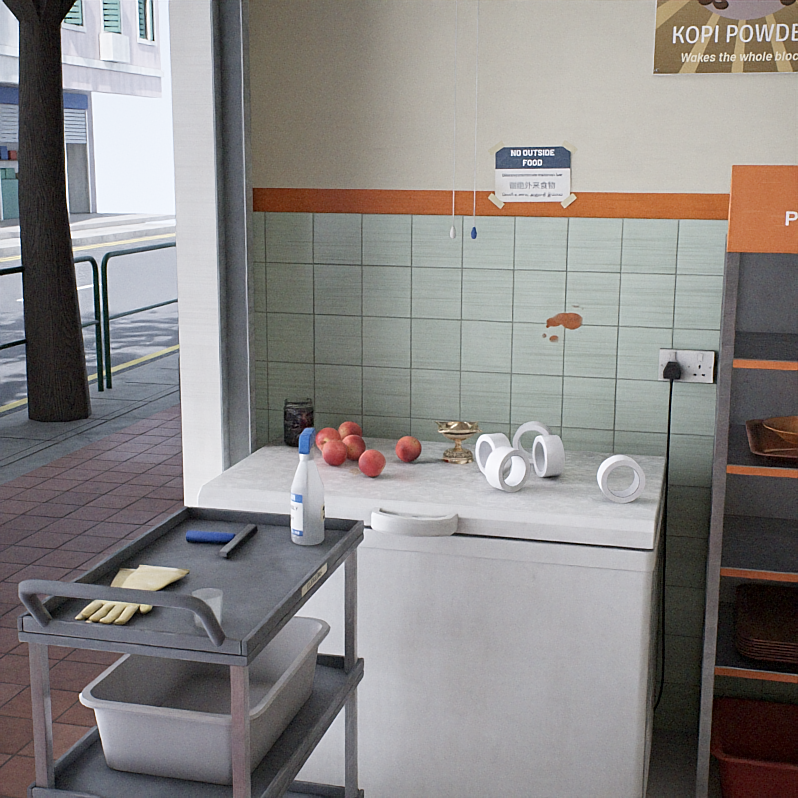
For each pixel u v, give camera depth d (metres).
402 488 3.038
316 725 2.544
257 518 2.872
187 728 2.329
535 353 3.480
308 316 3.629
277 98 3.528
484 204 3.438
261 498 2.996
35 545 5.250
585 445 3.496
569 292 3.422
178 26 3.269
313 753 3.095
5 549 5.203
